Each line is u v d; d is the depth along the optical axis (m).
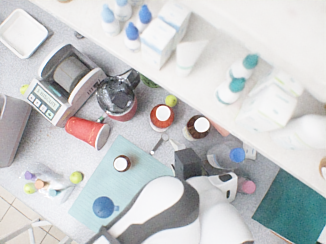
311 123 0.303
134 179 0.738
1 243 1.085
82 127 0.691
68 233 0.704
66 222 0.708
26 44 0.774
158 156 0.755
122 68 0.786
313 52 0.169
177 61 0.357
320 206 0.502
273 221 0.627
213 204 0.446
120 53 0.408
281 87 0.327
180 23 0.335
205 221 0.425
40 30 0.781
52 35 0.787
